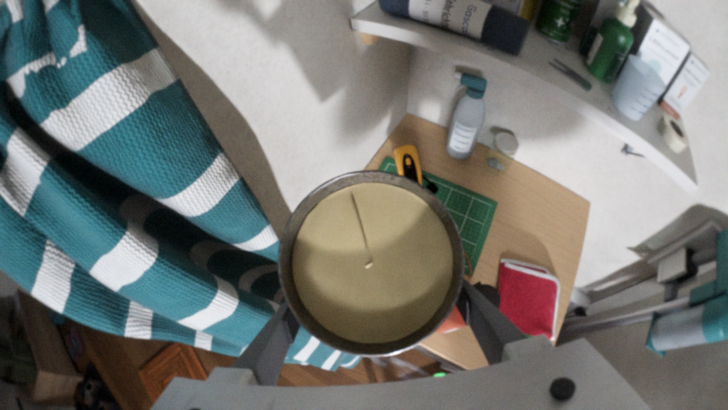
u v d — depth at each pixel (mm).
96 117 109
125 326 177
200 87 208
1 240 66
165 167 159
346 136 498
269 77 275
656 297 600
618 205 516
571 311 1025
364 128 546
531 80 269
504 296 481
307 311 139
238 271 344
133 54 121
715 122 205
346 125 478
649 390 431
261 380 88
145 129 136
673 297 411
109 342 1329
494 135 613
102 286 157
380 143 658
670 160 207
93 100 102
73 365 1223
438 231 139
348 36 351
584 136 457
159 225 210
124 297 182
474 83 465
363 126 537
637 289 665
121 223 138
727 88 146
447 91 586
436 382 59
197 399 56
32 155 74
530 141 561
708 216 320
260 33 230
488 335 96
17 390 582
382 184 144
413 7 285
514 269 503
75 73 85
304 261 143
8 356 564
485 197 589
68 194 100
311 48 305
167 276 174
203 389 60
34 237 92
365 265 130
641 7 180
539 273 495
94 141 113
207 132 194
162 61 147
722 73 140
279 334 114
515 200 585
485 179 611
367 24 325
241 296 257
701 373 269
